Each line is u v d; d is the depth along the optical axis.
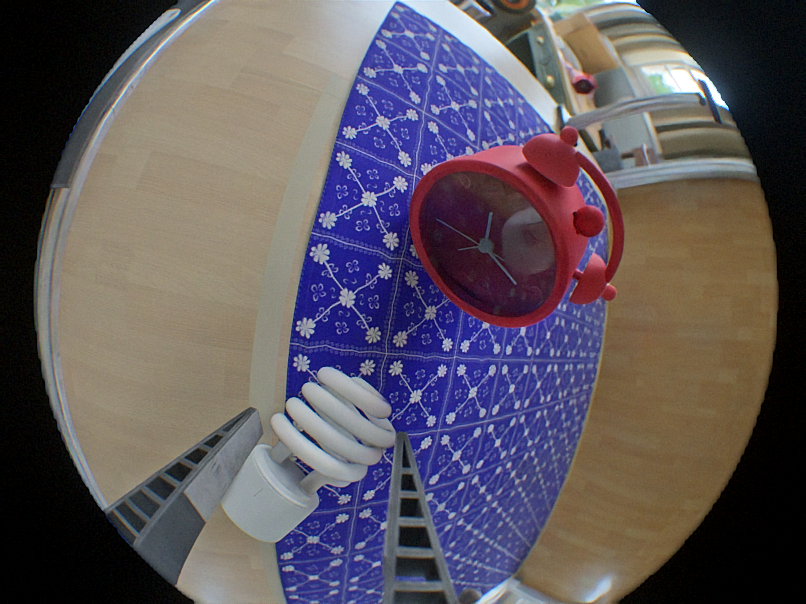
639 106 0.224
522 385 0.265
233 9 0.081
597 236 0.420
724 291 0.241
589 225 0.092
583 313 0.370
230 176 0.112
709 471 0.154
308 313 0.139
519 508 0.307
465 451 0.218
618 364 0.429
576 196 0.105
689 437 0.245
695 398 0.263
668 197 0.361
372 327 0.162
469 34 0.218
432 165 0.185
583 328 0.374
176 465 0.061
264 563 0.111
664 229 0.373
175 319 0.100
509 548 0.322
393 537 0.056
